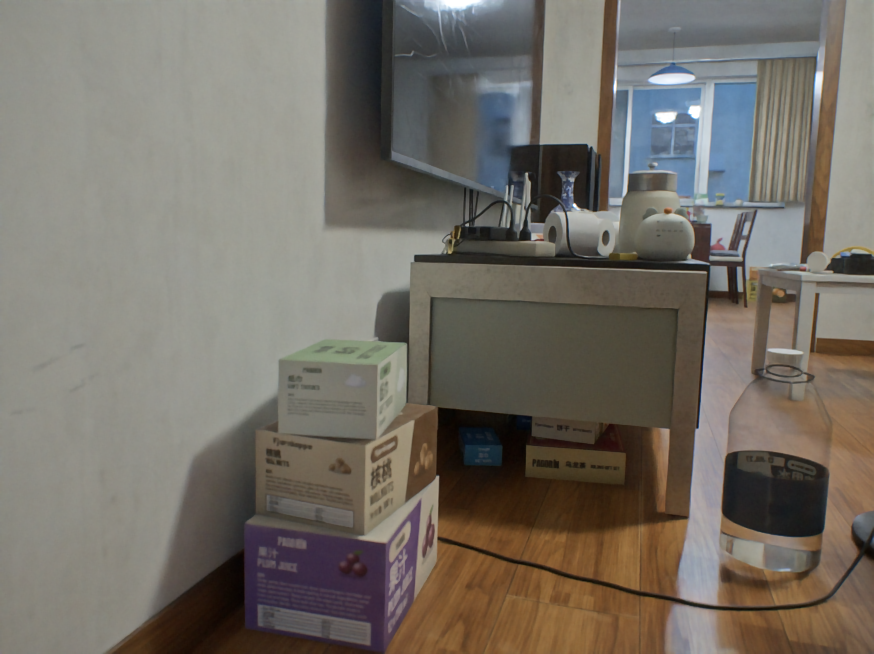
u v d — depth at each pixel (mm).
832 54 3488
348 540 894
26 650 656
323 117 1186
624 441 1902
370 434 910
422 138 1388
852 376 2979
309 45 1123
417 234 1714
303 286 1151
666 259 1457
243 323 983
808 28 6553
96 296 715
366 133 1369
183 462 870
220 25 891
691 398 1347
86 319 704
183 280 849
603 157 3851
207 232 890
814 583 1118
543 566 1143
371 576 891
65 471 689
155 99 782
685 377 1346
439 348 1494
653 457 1764
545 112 3657
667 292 1339
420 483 1059
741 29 6633
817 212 3582
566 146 3145
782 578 1132
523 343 1441
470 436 1732
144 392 793
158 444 822
